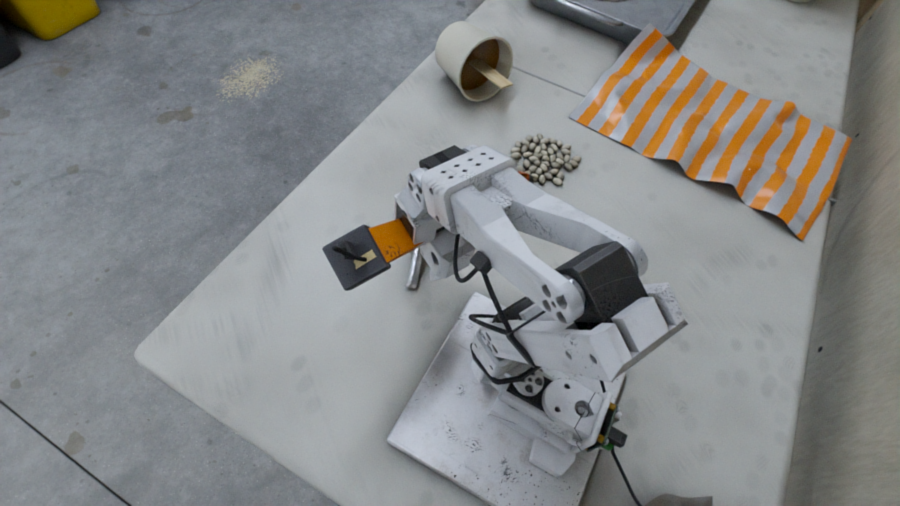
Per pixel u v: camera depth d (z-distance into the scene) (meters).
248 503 1.017
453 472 0.389
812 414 0.493
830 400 0.478
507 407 0.399
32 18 1.691
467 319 0.462
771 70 0.735
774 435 0.435
